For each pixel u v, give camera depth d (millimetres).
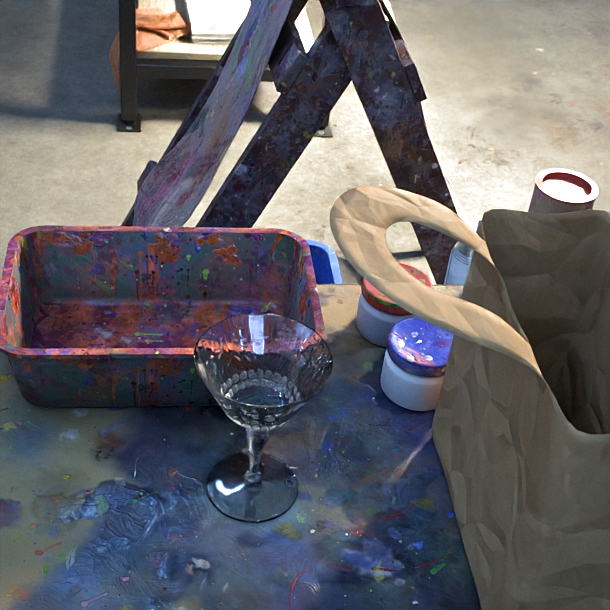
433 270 1847
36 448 801
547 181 1431
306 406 866
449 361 793
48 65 2884
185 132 2013
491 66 3157
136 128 2647
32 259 906
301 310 887
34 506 757
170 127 2680
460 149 2736
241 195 1707
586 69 3206
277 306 958
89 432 820
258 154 1663
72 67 2889
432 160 1698
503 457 682
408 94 1613
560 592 649
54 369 798
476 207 2519
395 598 725
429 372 846
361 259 570
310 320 851
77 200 2378
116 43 2648
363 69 1573
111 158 2534
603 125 2922
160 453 810
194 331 924
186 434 828
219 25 2669
